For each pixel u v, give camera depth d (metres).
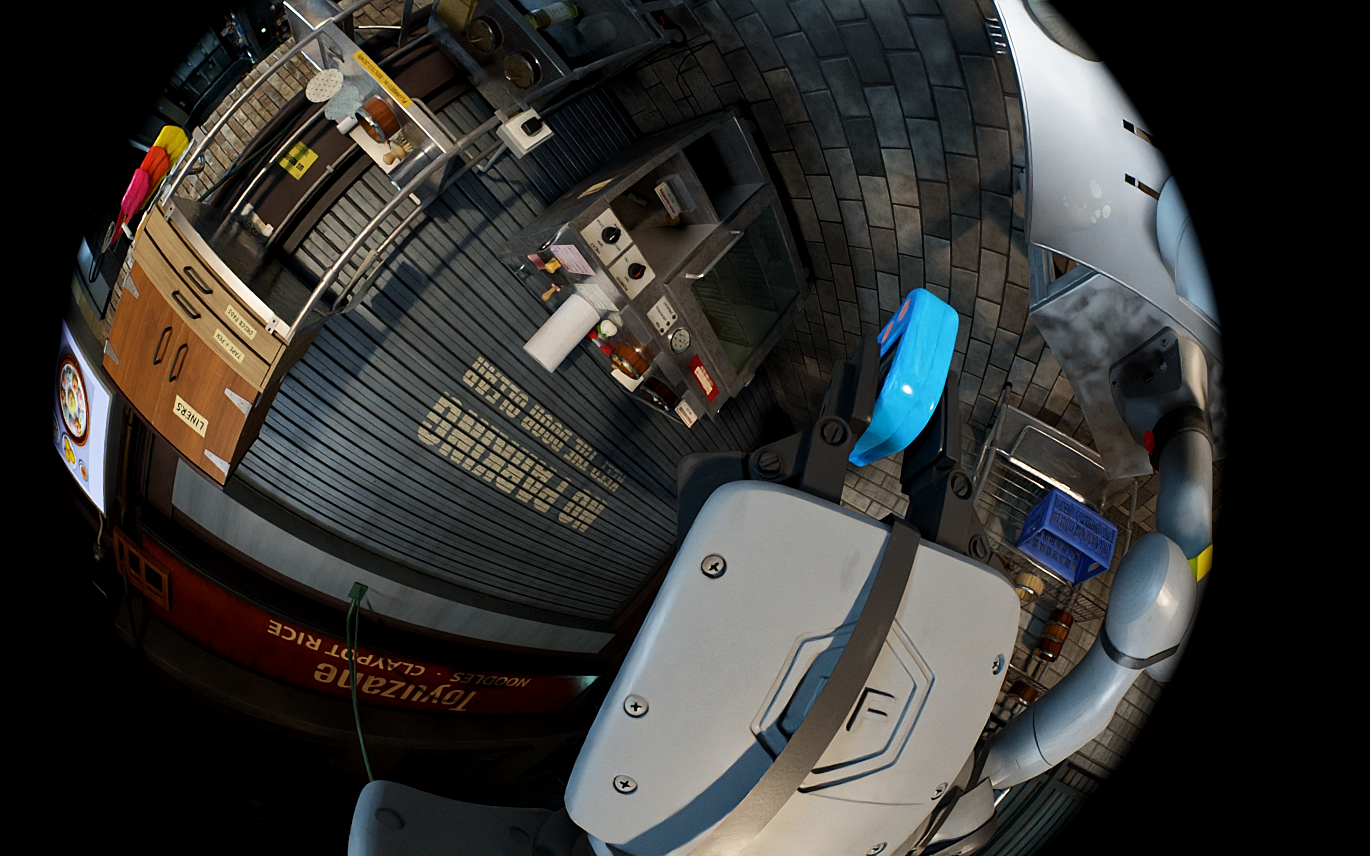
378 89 0.355
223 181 0.273
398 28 0.356
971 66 0.213
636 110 1.110
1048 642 0.449
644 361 1.117
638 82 0.954
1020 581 0.608
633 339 1.034
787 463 0.096
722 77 0.760
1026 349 0.701
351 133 0.553
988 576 0.050
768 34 0.516
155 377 0.209
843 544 0.064
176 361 0.248
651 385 1.199
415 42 0.475
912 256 0.892
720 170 1.011
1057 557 0.613
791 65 0.584
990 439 1.019
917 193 0.685
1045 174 0.074
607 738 0.054
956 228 0.662
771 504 0.072
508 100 0.729
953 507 0.073
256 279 0.407
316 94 0.303
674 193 0.879
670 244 0.987
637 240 1.145
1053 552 0.638
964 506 0.072
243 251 0.391
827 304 1.452
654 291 0.873
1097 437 0.228
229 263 0.310
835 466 0.087
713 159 0.982
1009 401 0.909
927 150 0.537
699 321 0.971
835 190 0.918
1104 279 0.116
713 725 0.051
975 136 0.379
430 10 0.400
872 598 0.055
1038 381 0.717
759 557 0.067
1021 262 0.529
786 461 0.096
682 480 0.101
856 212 0.930
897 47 0.322
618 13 0.528
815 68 0.548
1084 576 0.447
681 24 0.610
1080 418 0.579
